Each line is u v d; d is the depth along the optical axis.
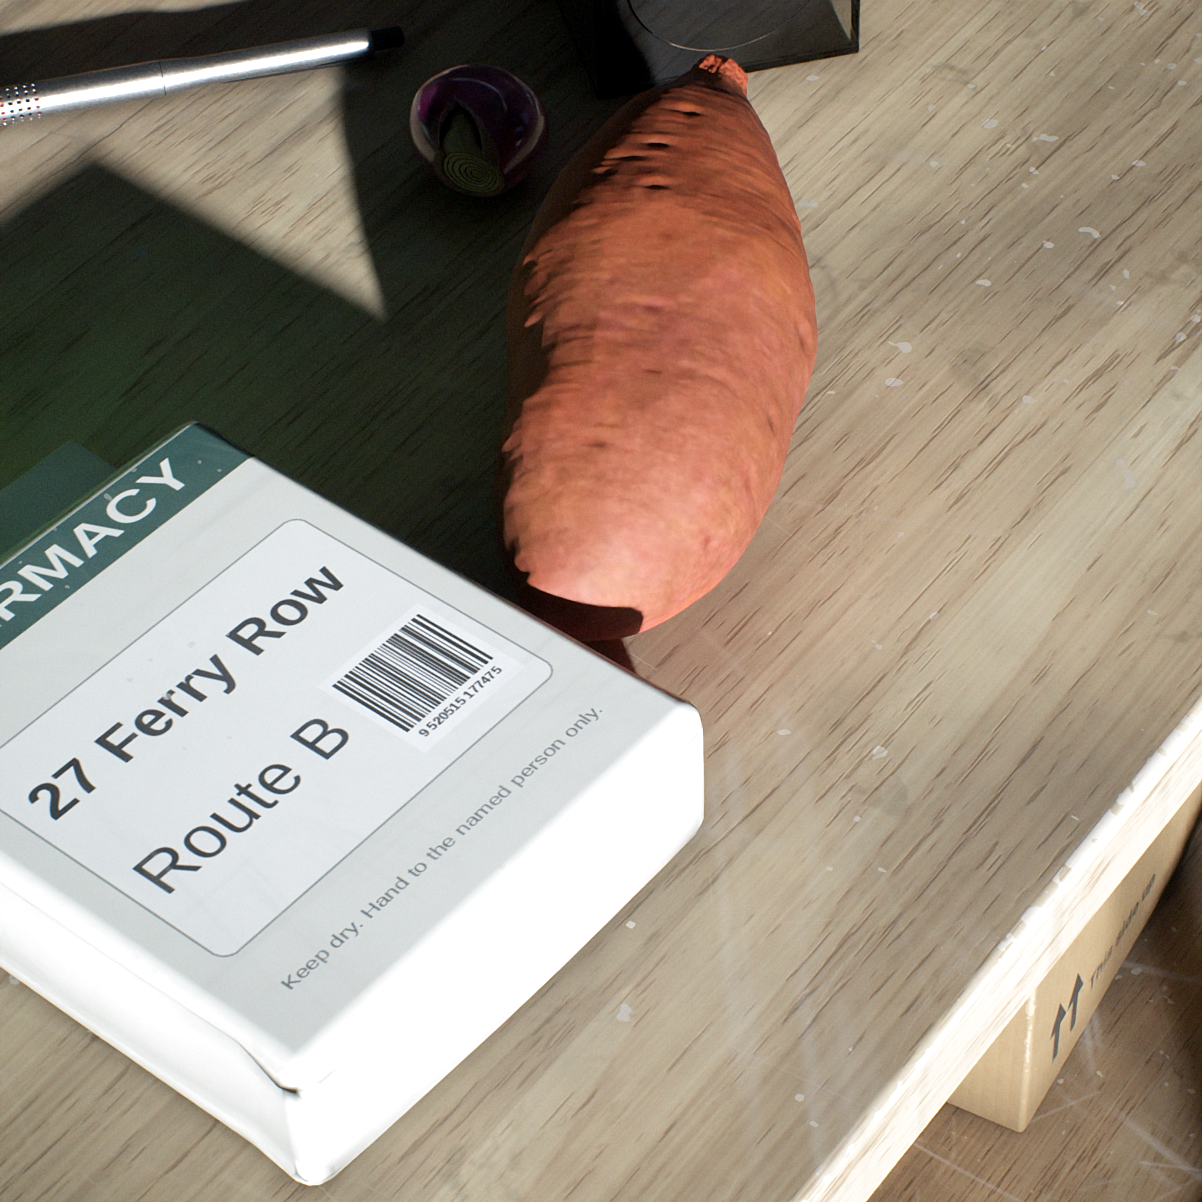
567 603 0.769
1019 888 0.750
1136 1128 1.528
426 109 0.912
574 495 0.770
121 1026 0.712
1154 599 0.811
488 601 0.760
